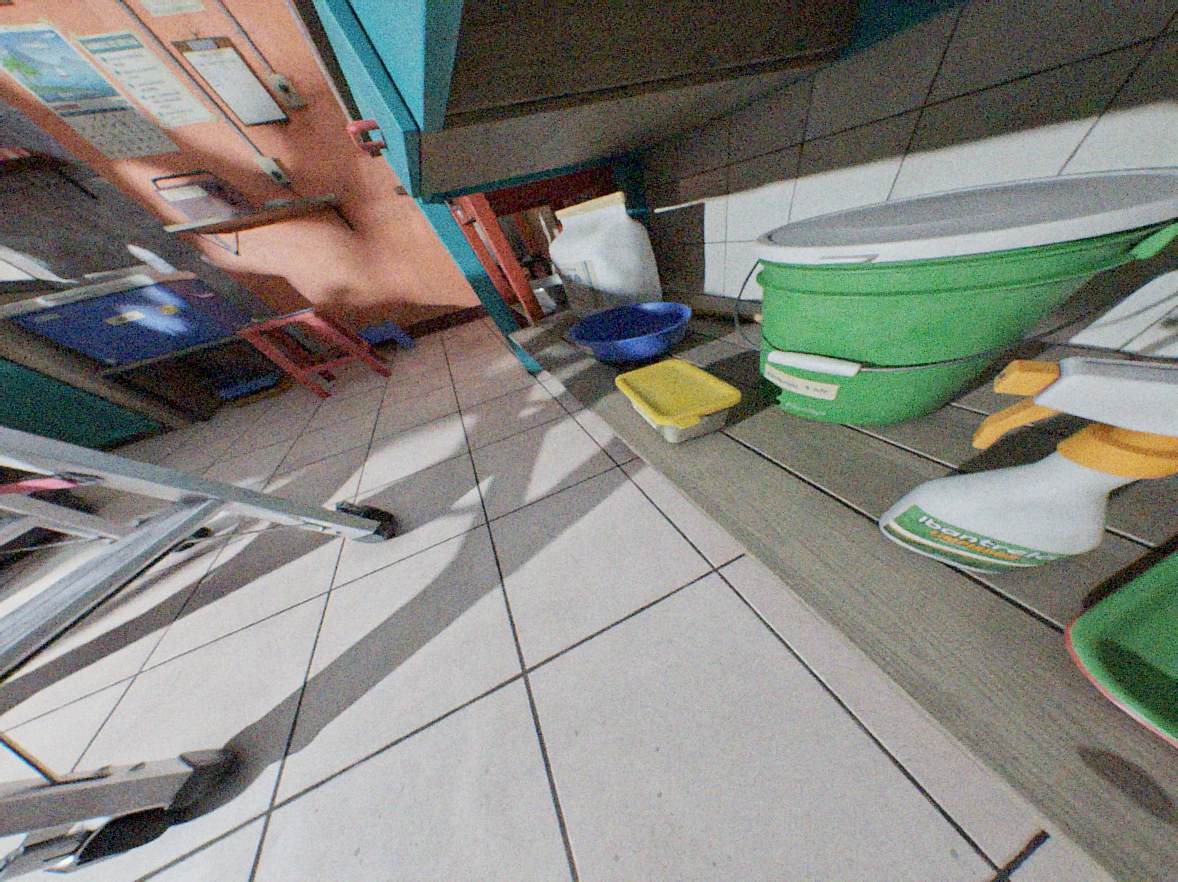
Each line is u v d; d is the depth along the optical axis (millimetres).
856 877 250
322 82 1378
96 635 613
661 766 320
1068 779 156
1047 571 227
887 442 358
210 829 351
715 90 438
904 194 513
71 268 1442
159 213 1438
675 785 307
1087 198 208
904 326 260
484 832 308
